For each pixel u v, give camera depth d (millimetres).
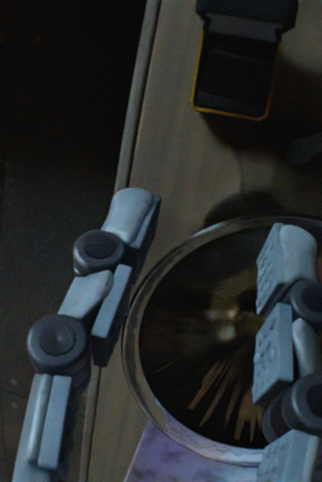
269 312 102
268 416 82
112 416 384
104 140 1191
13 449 1707
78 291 87
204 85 258
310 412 70
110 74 1127
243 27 242
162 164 299
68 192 1261
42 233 1321
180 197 304
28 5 1095
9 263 1381
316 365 81
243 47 253
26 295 1410
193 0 258
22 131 1224
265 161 285
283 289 94
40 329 75
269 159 284
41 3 1088
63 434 64
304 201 289
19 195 1294
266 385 81
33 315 1431
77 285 89
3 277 1404
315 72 260
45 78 1160
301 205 290
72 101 1169
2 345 1506
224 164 291
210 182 297
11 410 1618
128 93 1136
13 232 1340
